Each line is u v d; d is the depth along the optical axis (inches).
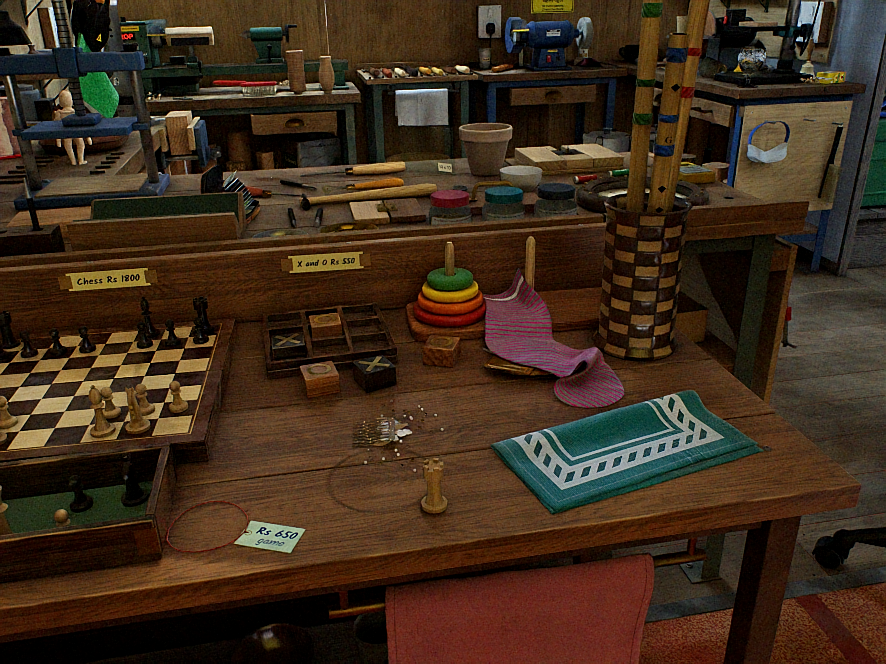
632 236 33.24
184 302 39.37
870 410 87.69
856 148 120.80
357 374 33.50
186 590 22.63
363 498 26.09
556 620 29.22
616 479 26.65
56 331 34.68
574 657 30.23
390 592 27.90
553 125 169.92
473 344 37.38
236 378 34.53
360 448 28.98
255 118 138.84
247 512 25.50
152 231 43.99
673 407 30.69
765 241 51.00
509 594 28.17
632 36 165.28
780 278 53.32
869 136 118.75
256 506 25.79
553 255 42.32
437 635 28.32
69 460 25.97
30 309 38.00
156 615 24.52
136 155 80.51
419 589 27.99
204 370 33.22
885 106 125.33
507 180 56.82
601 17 162.38
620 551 66.46
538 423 30.40
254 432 30.20
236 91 145.46
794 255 52.13
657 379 33.64
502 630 28.77
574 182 59.87
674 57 29.64
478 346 37.16
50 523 24.86
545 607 28.68
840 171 124.80
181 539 24.29
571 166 62.99
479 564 26.27
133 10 145.11
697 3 31.19
